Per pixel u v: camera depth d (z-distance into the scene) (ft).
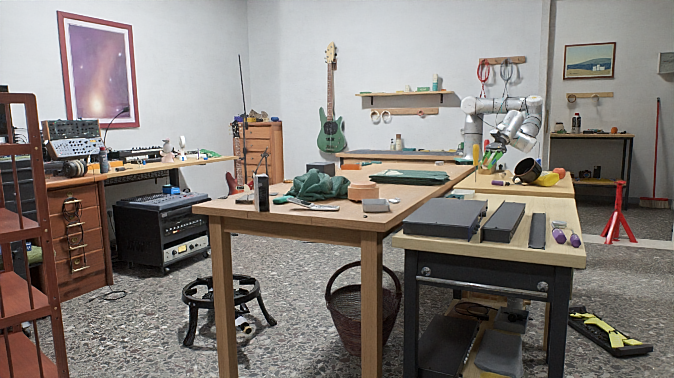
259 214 5.179
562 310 4.035
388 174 7.554
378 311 4.918
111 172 10.159
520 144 8.458
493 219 4.587
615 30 17.772
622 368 6.470
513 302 6.484
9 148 5.223
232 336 5.952
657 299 8.839
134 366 6.751
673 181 17.695
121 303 9.093
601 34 17.995
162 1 14.270
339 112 16.168
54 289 5.725
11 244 7.274
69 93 11.628
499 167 13.945
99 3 12.312
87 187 9.498
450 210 5.054
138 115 13.620
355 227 4.683
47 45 11.112
